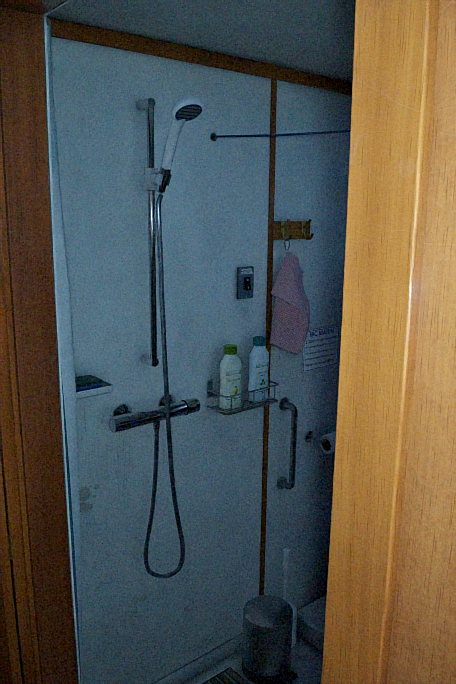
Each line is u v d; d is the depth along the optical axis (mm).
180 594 1927
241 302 1882
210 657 2062
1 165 966
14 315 1023
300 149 1933
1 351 1028
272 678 1977
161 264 1554
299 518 2255
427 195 330
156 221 1537
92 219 1511
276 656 1963
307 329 1956
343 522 405
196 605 1982
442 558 348
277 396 2061
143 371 1689
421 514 358
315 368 2159
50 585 1157
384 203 345
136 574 1796
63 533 1157
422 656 368
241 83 1737
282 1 1235
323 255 2090
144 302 1652
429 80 315
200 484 1901
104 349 1597
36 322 1051
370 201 354
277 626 1938
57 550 1154
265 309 1954
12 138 969
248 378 1957
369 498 381
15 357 1037
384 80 334
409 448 361
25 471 1084
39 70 978
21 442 1070
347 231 372
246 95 1756
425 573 360
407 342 343
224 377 1814
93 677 1757
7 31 934
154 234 1567
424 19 307
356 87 352
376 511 377
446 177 318
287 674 1992
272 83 1805
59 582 1169
